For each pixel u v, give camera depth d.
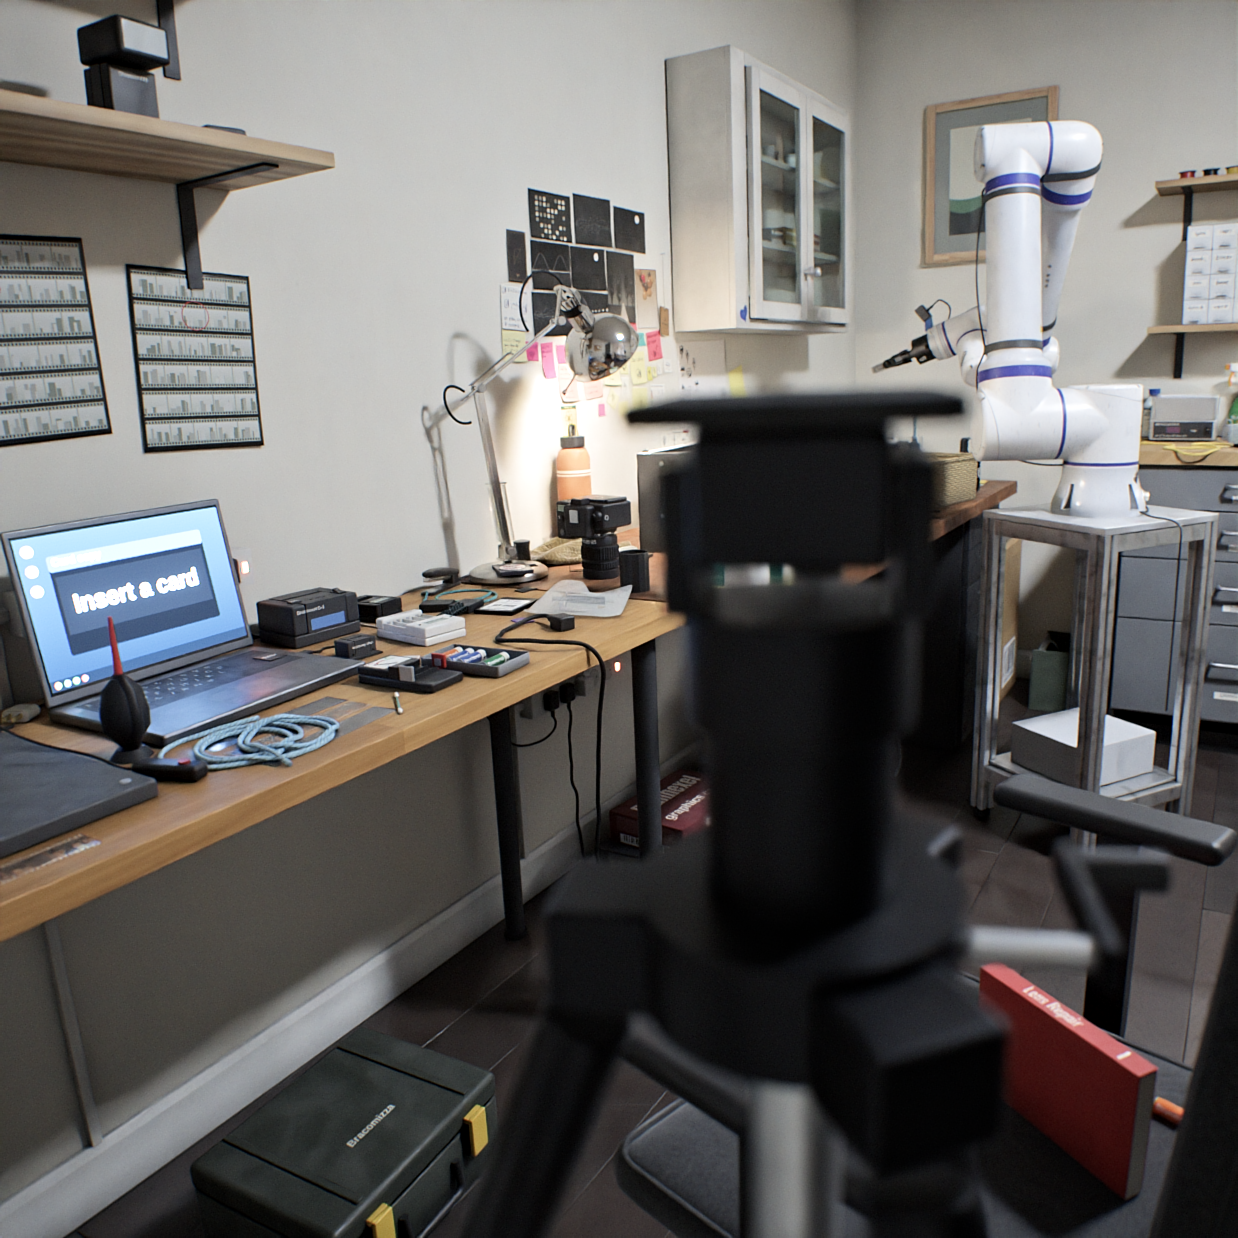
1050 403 2.177
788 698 0.220
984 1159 0.820
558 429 2.176
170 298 1.379
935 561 0.213
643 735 1.629
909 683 0.231
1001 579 2.378
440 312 1.836
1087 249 3.207
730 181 2.382
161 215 1.356
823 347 3.418
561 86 2.077
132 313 1.332
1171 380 3.159
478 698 1.195
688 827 2.206
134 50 1.123
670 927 0.242
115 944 1.392
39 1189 1.307
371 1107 1.381
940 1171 0.221
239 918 1.571
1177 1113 0.839
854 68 3.456
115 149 1.155
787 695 0.220
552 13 2.030
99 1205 1.382
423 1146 1.310
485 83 1.881
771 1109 0.265
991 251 2.219
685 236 2.475
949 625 2.872
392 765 1.834
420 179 1.762
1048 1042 0.824
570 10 2.079
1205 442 2.905
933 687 2.936
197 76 1.380
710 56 2.341
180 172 1.298
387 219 1.706
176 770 0.962
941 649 2.899
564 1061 0.273
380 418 1.735
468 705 1.181
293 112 1.522
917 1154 0.204
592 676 2.257
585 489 2.112
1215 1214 0.498
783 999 0.222
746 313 2.496
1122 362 3.224
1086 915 0.255
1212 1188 0.495
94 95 1.145
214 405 1.453
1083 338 3.271
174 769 0.963
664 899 0.255
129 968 1.413
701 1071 0.647
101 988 1.379
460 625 1.470
